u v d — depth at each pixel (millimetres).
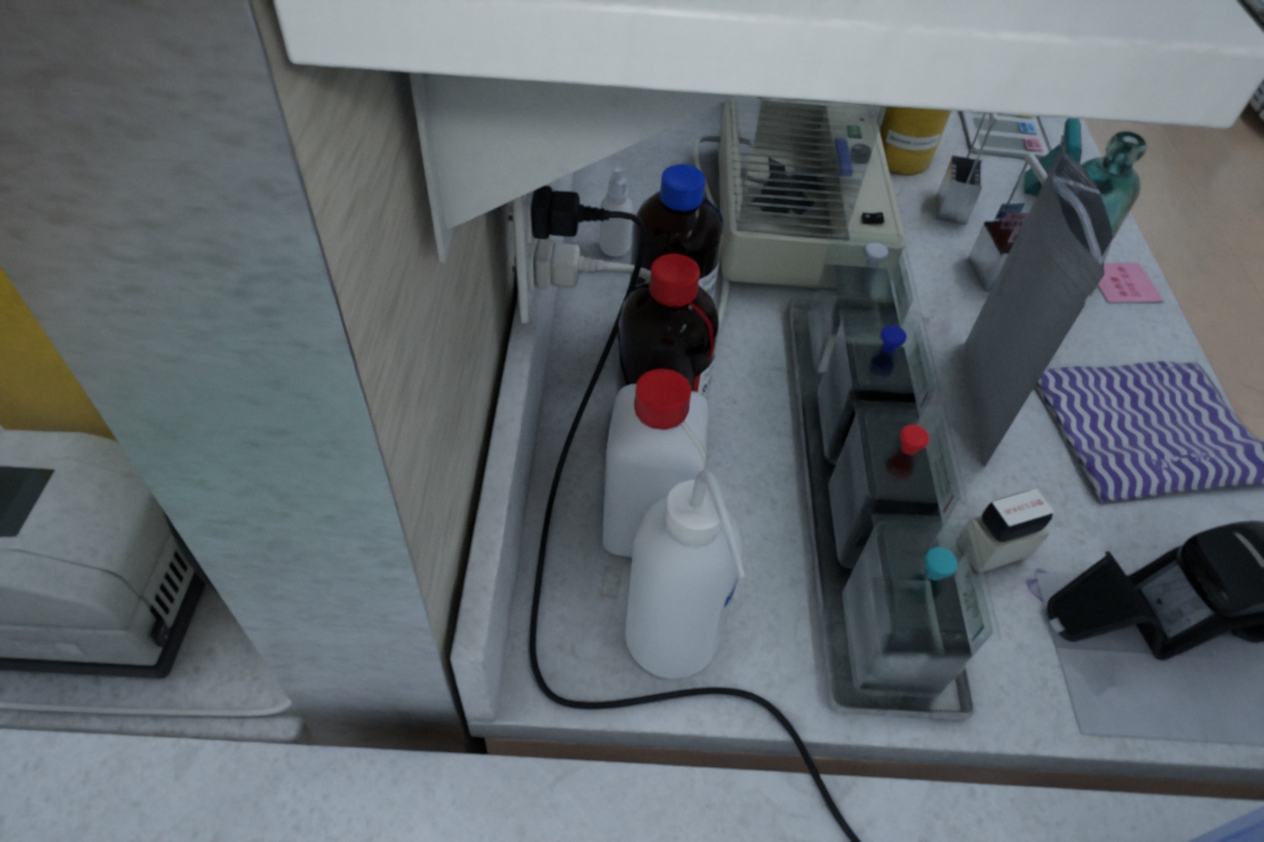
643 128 368
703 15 212
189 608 673
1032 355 670
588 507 702
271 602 455
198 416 336
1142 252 949
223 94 230
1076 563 693
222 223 263
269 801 549
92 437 619
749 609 652
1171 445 761
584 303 852
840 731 597
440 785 561
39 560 559
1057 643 647
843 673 620
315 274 277
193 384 321
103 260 276
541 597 649
